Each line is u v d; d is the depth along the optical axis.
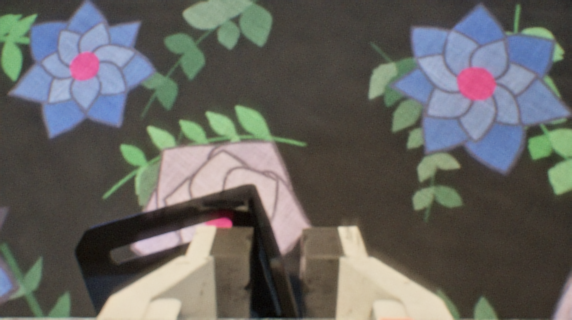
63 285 0.214
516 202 0.204
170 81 0.234
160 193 0.220
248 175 0.218
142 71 0.237
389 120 0.218
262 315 0.130
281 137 0.221
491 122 0.213
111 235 0.121
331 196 0.212
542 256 0.198
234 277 0.101
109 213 0.220
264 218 0.086
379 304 0.081
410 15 0.230
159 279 0.089
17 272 0.218
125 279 0.123
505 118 0.213
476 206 0.205
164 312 0.078
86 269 0.121
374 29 0.230
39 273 0.217
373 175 0.213
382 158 0.214
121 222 0.121
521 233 0.201
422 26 0.228
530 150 0.209
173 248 0.124
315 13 0.235
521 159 0.208
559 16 0.222
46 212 0.223
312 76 0.227
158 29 0.241
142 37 0.241
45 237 0.220
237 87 0.229
